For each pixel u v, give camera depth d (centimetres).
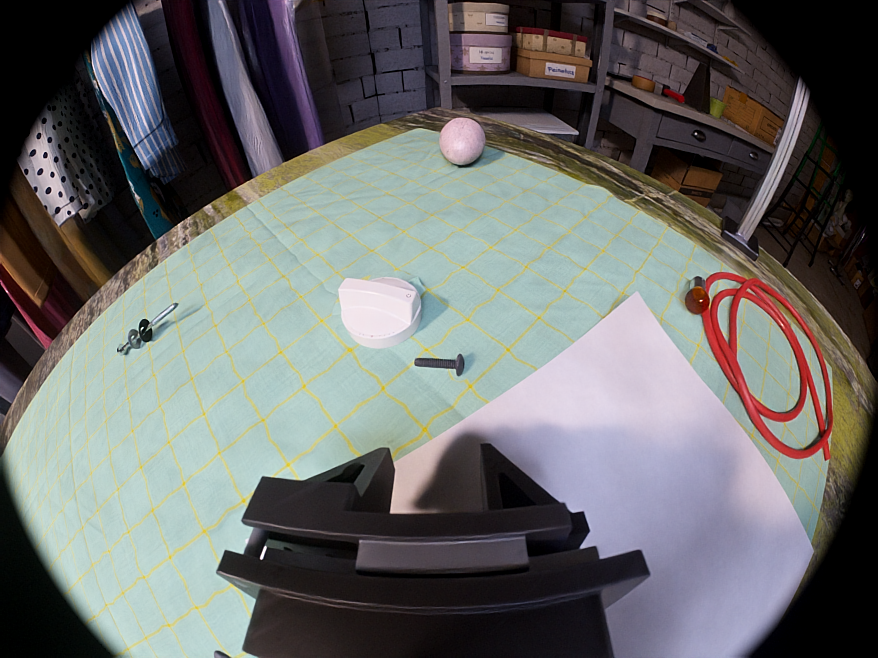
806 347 17.1
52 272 37.0
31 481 11.9
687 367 17.7
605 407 16.9
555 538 6.3
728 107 82.2
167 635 8.4
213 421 17.8
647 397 17.0
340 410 18.1
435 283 23.8
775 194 160.8
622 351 19.1
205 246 30.6
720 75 89.6
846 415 11.4
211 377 19.9
